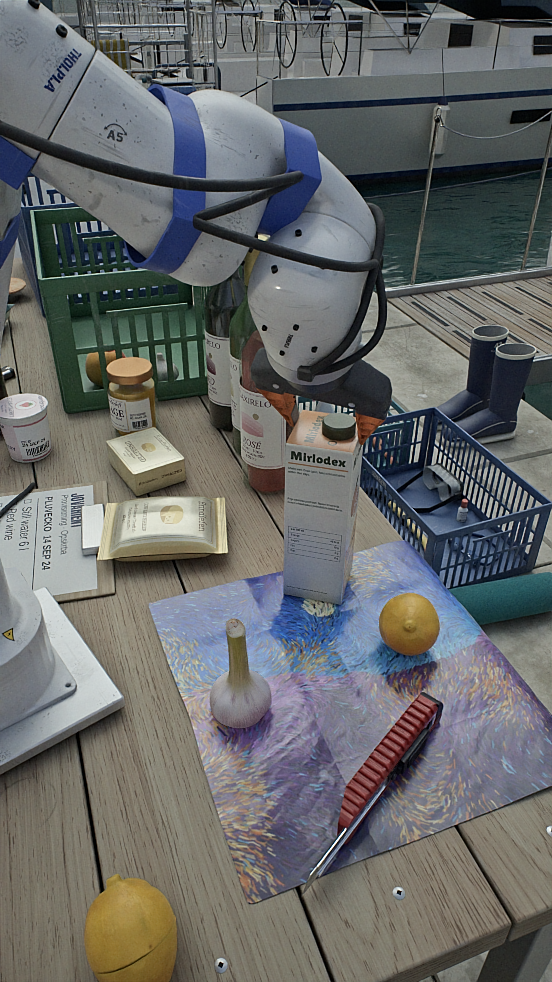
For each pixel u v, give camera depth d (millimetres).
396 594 795
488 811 587
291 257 425
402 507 1973
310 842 566
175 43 6016
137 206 418
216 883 541
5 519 902
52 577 813
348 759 625
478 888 538
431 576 817
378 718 661
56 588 798
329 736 641
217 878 544
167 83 4323
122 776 613
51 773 616
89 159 349
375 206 518
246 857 556
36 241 1152
